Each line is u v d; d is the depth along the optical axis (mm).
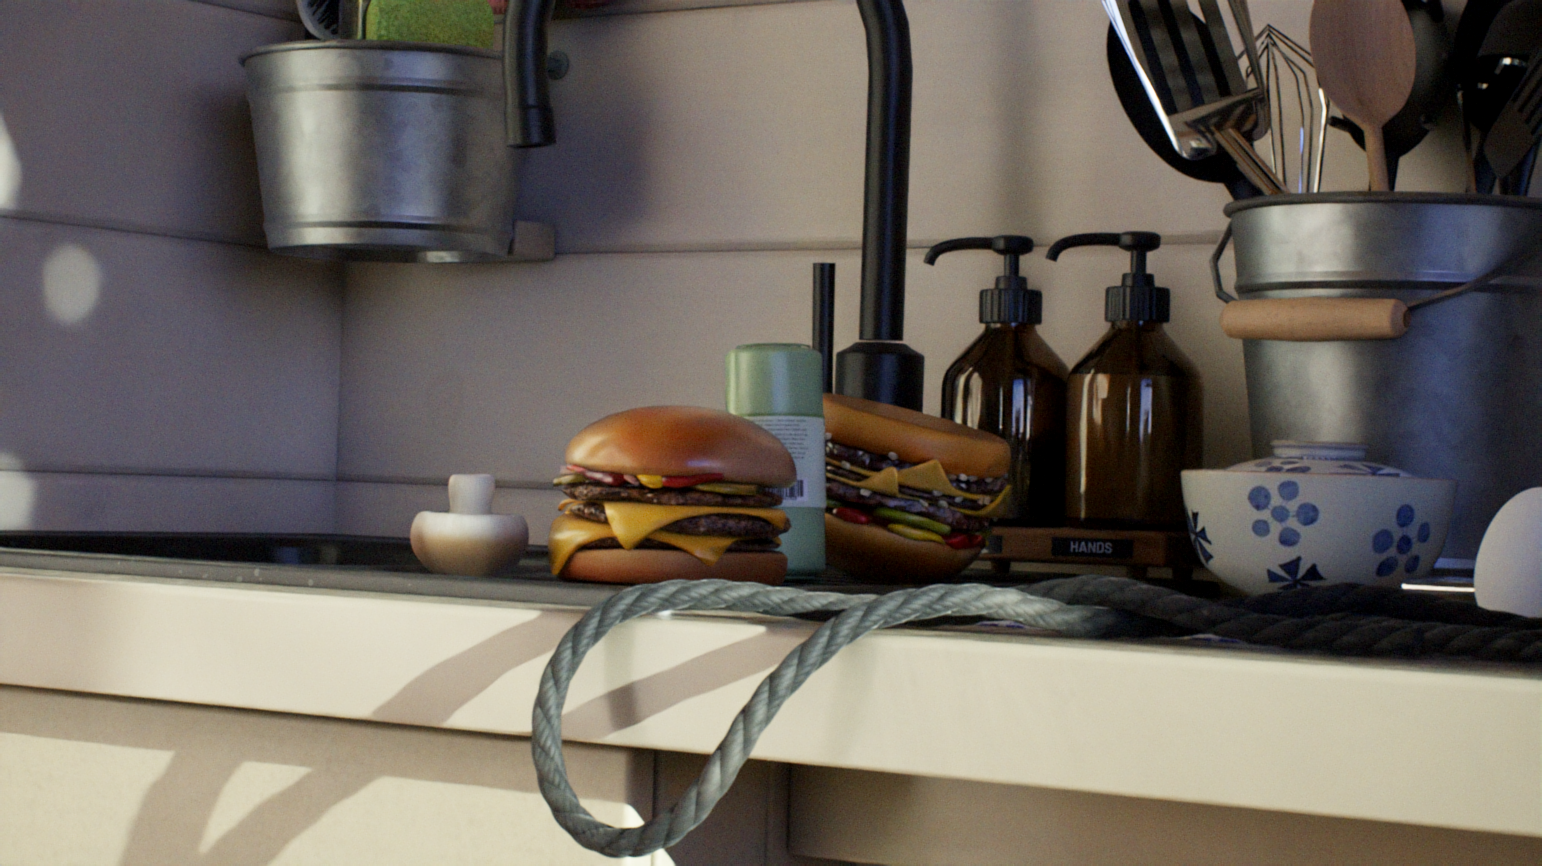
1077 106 1646
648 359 1805
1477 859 1034
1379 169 1435
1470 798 899
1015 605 1034
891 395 1599
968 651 999
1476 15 1489
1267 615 1016
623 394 1815
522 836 1141
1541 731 887
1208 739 948
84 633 1235
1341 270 1359
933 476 1399
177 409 1829
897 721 1013
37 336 1739
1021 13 1667
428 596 1195
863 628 1018
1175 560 1472
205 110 1842
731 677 1052
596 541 1290
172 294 1824
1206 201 1600
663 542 1281
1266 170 1402
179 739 1244
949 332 1687
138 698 1261
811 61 1746
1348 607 1062
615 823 1116
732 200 1774
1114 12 1407
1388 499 1249
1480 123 1481
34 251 1736
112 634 1226
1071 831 1123
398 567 1337
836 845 1182
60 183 1750
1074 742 975
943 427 1426
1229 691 945
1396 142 1512
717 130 1782
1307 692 930
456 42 1738
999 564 1583
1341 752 923
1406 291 1349
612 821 1117
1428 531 1263
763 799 1182
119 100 1786
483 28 1744
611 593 1153
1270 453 1401
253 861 1218
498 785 1148
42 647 1249
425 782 1168
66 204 1754
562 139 1848
